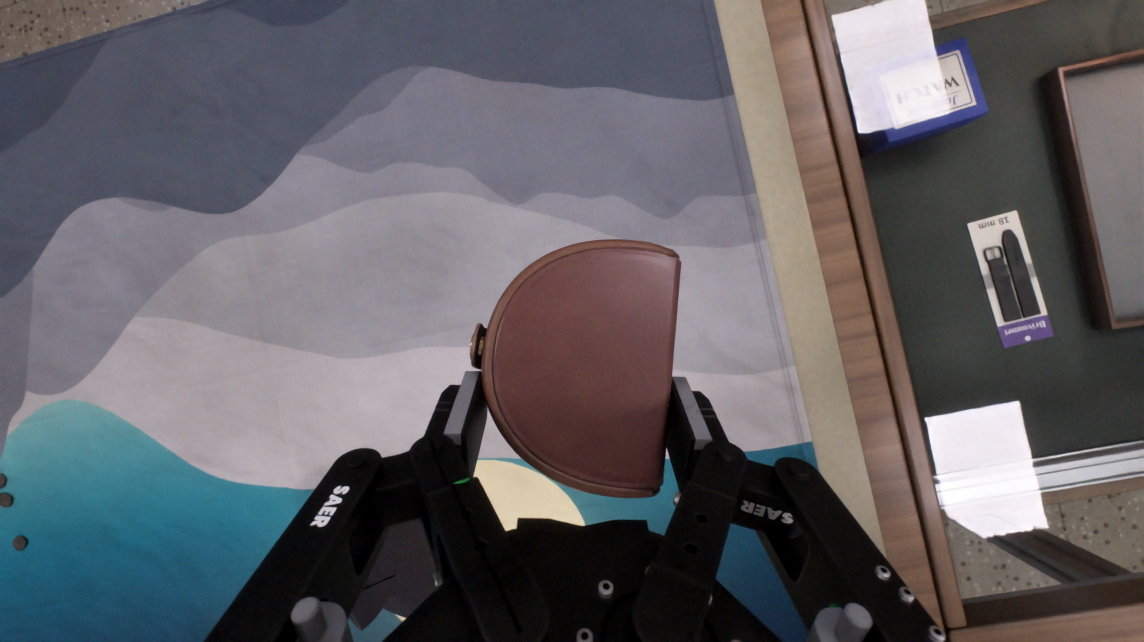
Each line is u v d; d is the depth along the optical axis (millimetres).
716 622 90
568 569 98
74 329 371
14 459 376
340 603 105
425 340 345
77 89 372
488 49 341
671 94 329
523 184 338
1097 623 304
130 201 367
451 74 344
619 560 101
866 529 317
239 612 87
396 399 347
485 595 84
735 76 326
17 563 375
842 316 320
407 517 128
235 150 359
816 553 108
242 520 357
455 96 343
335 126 352
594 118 334
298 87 355
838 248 321
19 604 375
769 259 322
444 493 108
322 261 352
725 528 102
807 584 111
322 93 353
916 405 316
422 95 346
